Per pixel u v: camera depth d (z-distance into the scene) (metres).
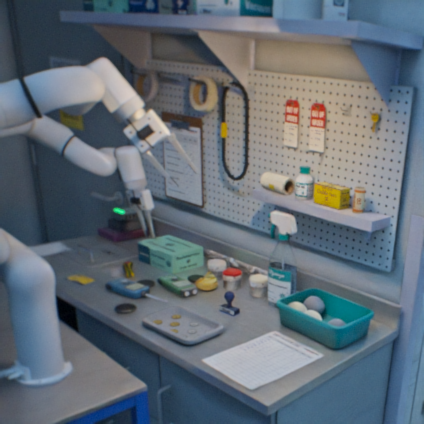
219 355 1.349
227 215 1.901
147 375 1.503
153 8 1.593
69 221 2.649
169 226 2.120
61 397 1.236
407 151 1.431
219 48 1.553
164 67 1.884
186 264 1.861
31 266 1.172
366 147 1.478
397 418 1.716
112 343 1.575
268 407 1.174
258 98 1.663
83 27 2.140
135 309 1.536
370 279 1.625
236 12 1.333
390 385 1.691
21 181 2.702
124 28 1.806
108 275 1.766
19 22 2.416
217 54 1.554
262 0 1.367
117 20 1.565
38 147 2.630
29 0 2.318
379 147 1.454
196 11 1.506
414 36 1.285
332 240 1.643
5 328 1.508
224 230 1.968
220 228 1.978
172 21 1.430
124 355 1.551
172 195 2.034
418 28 1.320
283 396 1.210
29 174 2.723
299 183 1.557
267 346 1.415
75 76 1.114
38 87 1.076
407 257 1.521
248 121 1.662
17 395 1.227
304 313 1.455
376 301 1.602
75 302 1.588
